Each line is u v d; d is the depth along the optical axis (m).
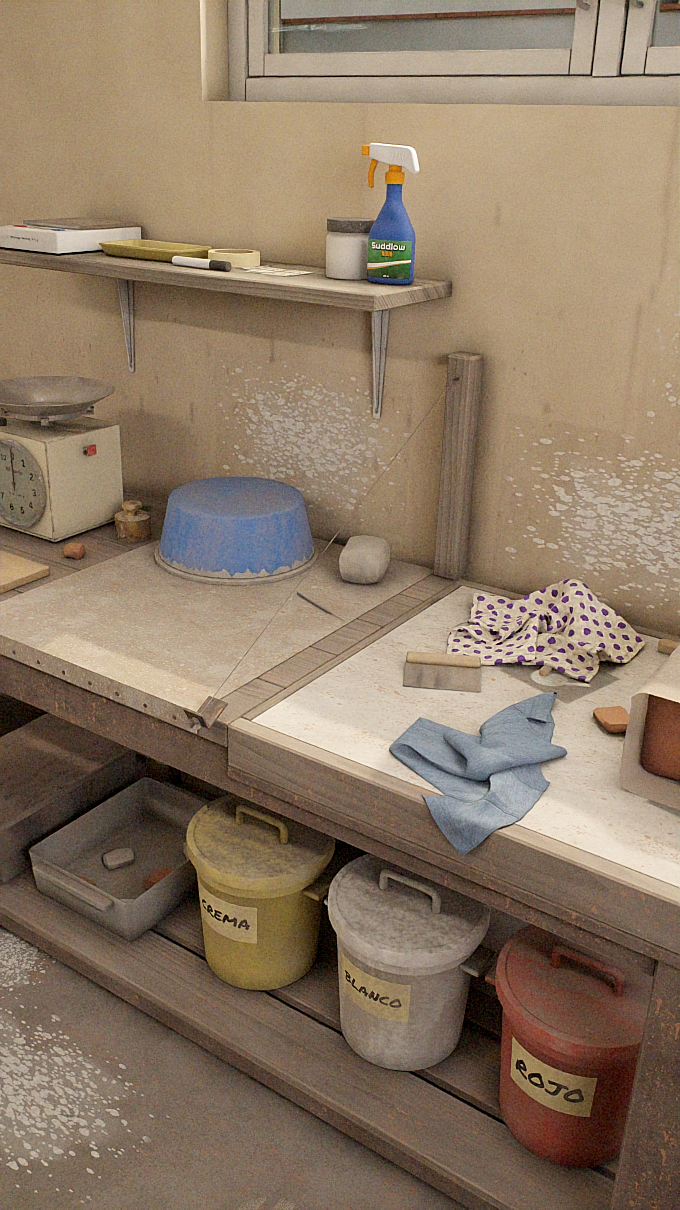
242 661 1.728
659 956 1.247
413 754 1.480
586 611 1.817
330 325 2.113
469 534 2.085
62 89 2.311
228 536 2.003
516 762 1.434
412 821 1.400
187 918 2.096
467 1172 1.598
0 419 2.203
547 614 1.871
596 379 1.840
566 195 1.769
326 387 2.167
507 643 1.794
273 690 1.644
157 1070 1.941
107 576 2.040
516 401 1.938
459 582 2.065
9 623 1.836
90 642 1.777
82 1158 1.771
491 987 1.939
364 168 1.962
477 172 1.843
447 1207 1.708
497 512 2.034
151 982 1.936
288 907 1.848
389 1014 1.709
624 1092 1.546
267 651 1.764
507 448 1.979
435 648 1.797
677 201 1.674
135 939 2.034
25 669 1.815
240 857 1.838
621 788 1.422
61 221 2.252
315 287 1.800
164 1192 1.719
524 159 1.789
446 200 1.891
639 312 1.761
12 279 2.591
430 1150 1.631
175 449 2.463
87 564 2.097
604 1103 1.544
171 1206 1.697
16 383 2.284
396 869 1.820
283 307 2.164
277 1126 1.839
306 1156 1.786
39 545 2.185
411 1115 1.688
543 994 1.563
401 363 2.049
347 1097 1.716
